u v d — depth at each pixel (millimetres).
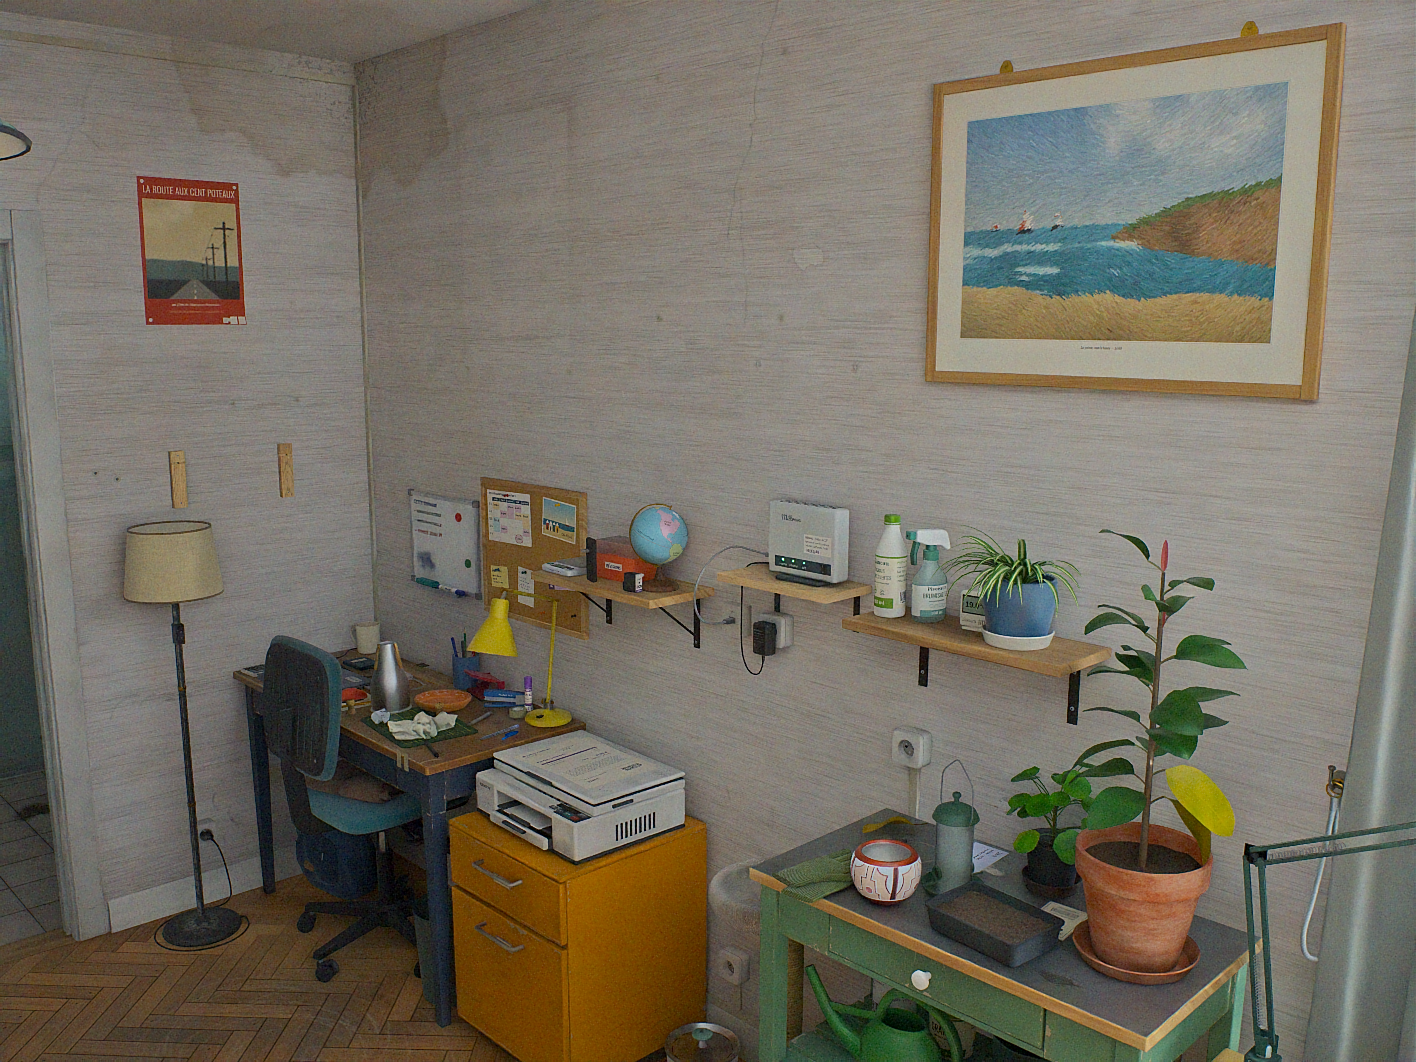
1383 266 1782
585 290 3124
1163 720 1767
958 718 2443
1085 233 2104
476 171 3406
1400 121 1739
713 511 2882
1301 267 1853
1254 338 1918
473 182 3423
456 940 3053
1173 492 2062
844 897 2170
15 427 3312
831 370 2571
